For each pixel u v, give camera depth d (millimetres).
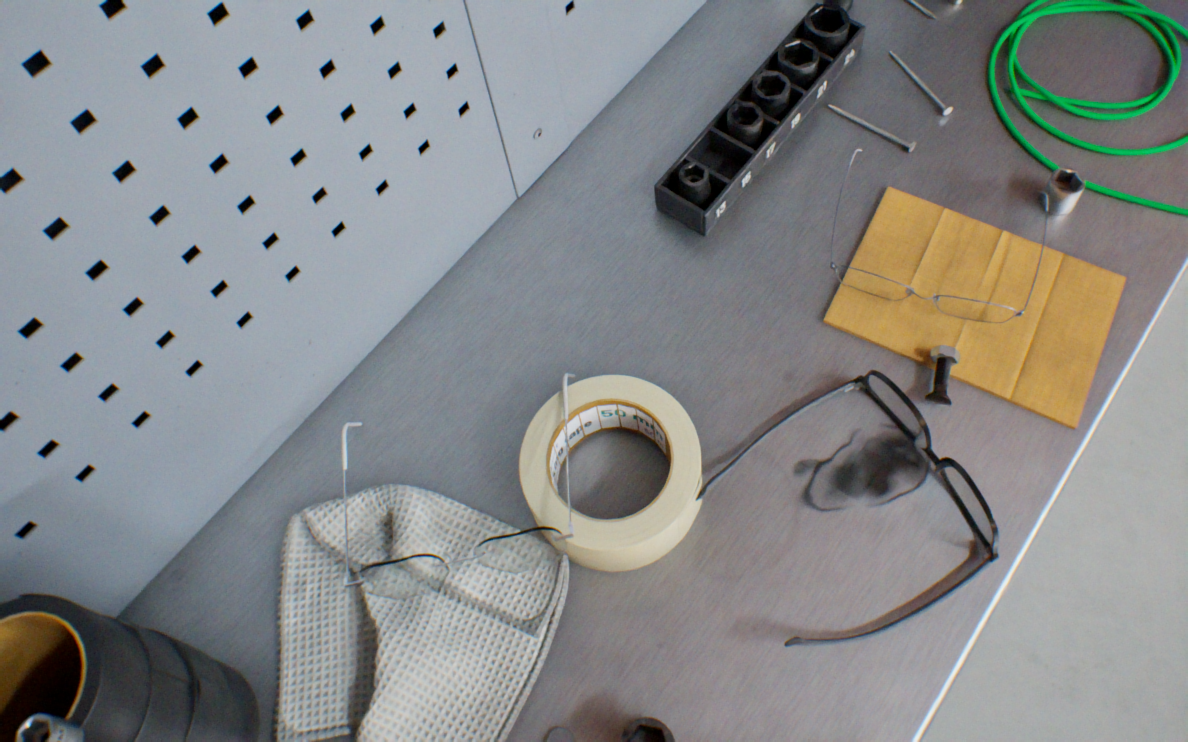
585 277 778
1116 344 730
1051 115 837
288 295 640
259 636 653
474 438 715
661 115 854
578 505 687
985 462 690
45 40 423
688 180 783
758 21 903
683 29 902
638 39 849
